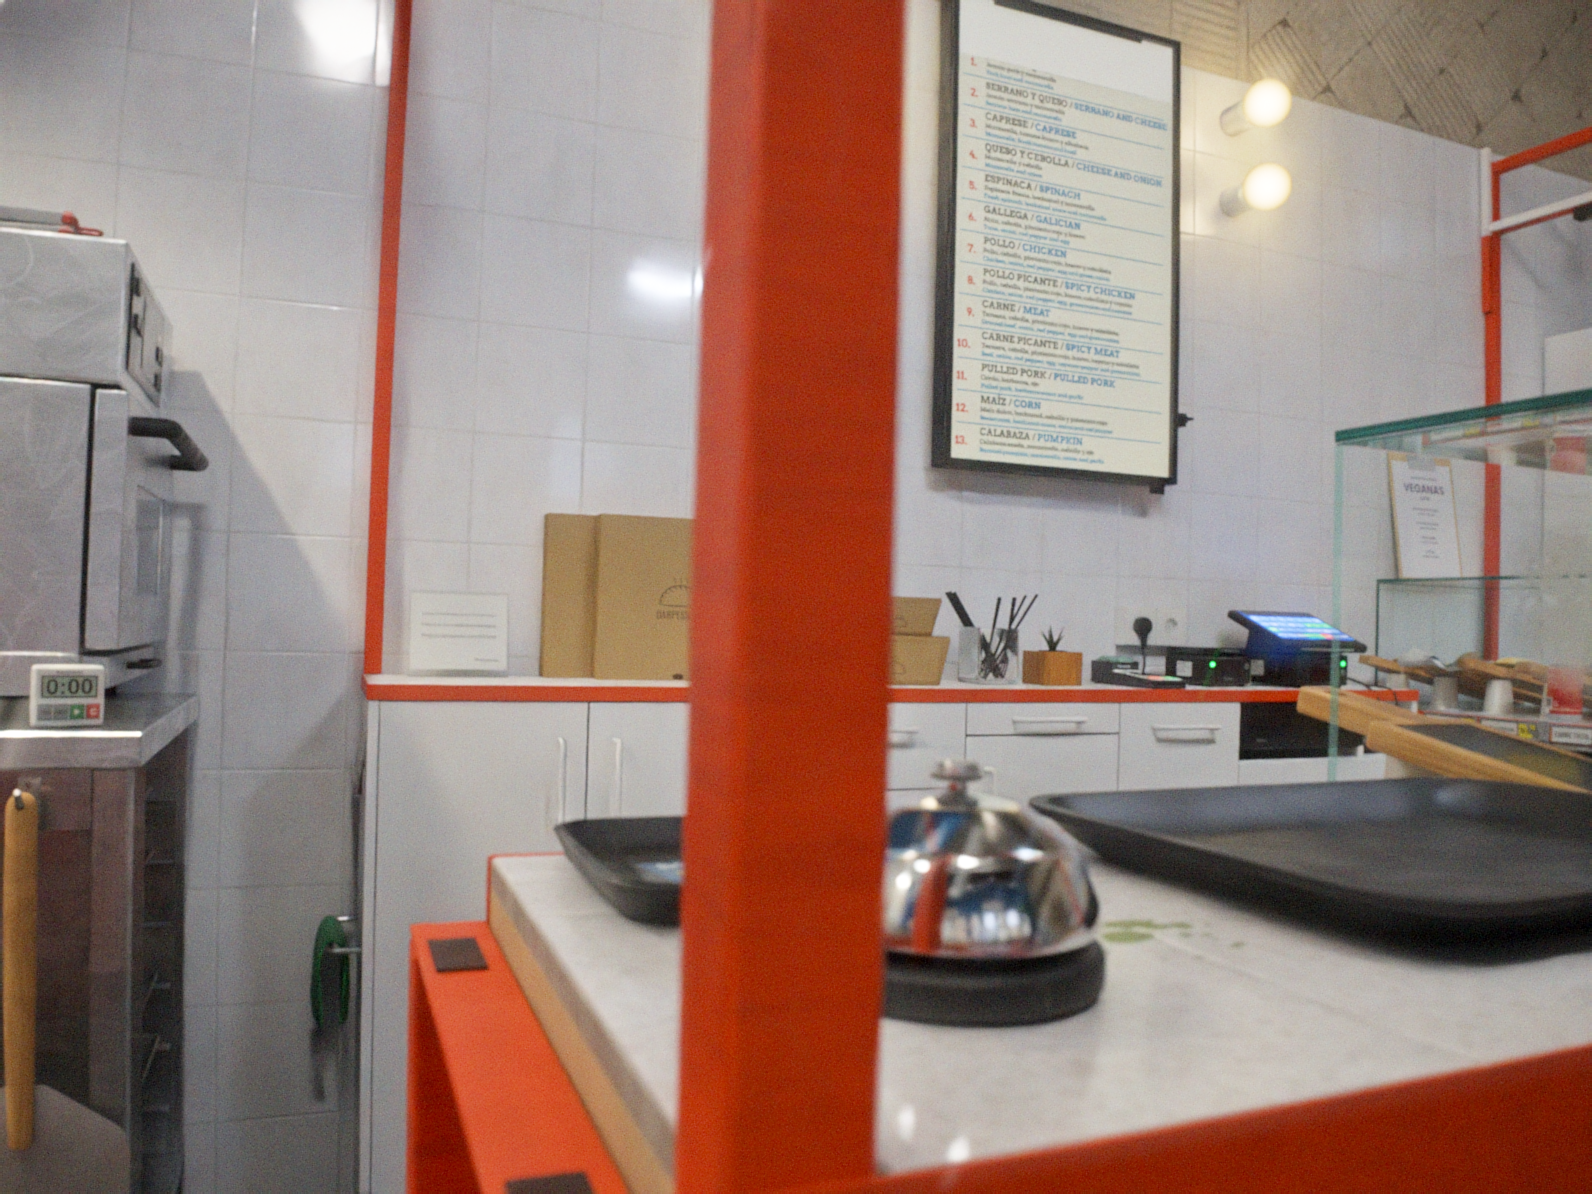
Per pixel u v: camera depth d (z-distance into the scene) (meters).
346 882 2.025
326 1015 2.010
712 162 0.221
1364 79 2.904
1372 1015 0.301
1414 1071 0.261
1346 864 0.482
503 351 2.129
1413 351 2.965
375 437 2.019
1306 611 2.823
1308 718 2.449
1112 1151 0.223
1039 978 0.289
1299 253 2.825
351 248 2.033
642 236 2.225
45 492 1.403
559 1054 0.333
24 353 1.395
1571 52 3.213
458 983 0.391
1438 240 3.005
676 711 1.948
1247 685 2.596
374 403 2.019
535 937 0.374
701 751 0.214
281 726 1.988
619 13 2.210
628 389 2.214
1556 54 3.187
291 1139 1.986
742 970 0.198
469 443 2.107
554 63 2.164
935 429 2.399
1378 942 0.374
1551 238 3.174
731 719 0.200
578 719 1.888
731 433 0.204
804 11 0.203
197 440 1.942
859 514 0.206
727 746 0.201
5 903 1.228
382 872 1.776
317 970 1.806
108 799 1.300
